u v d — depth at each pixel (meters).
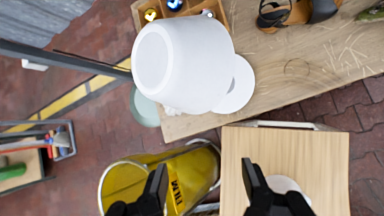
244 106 0.625
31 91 2.706
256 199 0.132
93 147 2.094
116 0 2.093
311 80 0.553
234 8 0.657
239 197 0.667
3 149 1.783
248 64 0.610
